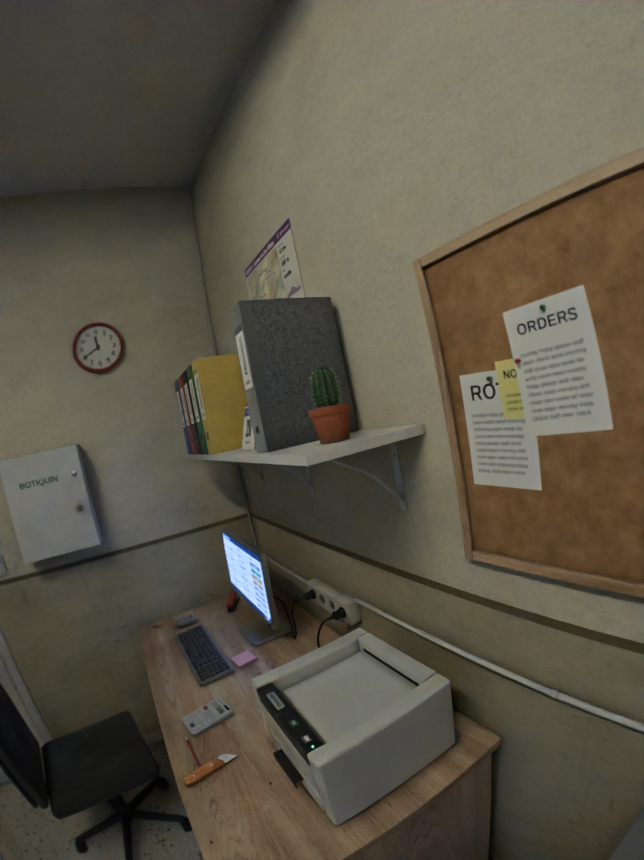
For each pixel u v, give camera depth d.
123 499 1.773
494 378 0.648
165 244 1.897
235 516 2.049
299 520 1.535
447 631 0.898
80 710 1.569
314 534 1.443
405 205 0.738
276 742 0.843
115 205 1.759
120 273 1.783
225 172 1.497
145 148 1.524
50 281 1.611
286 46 0.921
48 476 1.483
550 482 0.590
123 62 0.990
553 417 0.564
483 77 0.497
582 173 0.432
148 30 0.884
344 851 0.550
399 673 0.865
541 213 0.495
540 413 0.583
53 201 1.596
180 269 1.938
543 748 0.665
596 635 0.553
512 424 0.635
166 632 1.634
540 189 0.495
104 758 1.131
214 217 1.704
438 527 0.867
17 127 1.085
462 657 0.864
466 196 0.612
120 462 1.774
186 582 1.901
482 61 0.485
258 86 1.114
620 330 0.445
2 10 0.566
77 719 1.554
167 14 0.840
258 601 1.412
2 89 0.869
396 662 0.872
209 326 1.997
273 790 0.738
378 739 0.662
